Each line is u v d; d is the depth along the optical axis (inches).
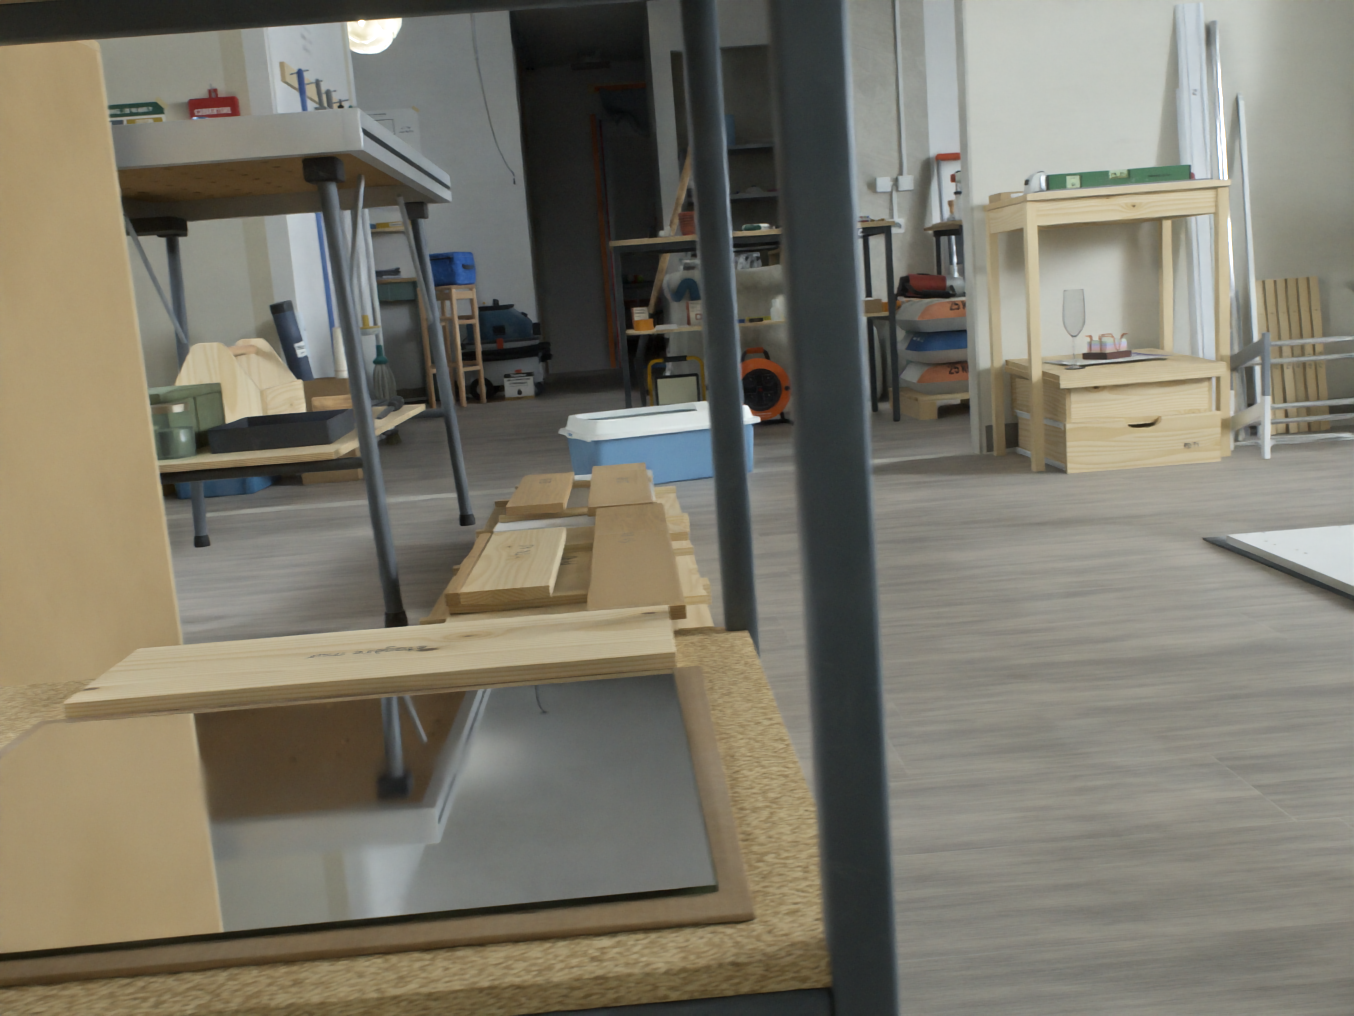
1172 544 99.58
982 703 65.98
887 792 22.88
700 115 44.10
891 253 198.00
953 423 193.46
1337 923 41.84
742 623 46.93
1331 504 110.42
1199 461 138.24
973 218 153.44
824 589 22.16
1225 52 151.56
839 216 21.19
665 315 380.22
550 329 432.36
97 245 78.21
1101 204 136.85
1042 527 110.01
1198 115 150.99
